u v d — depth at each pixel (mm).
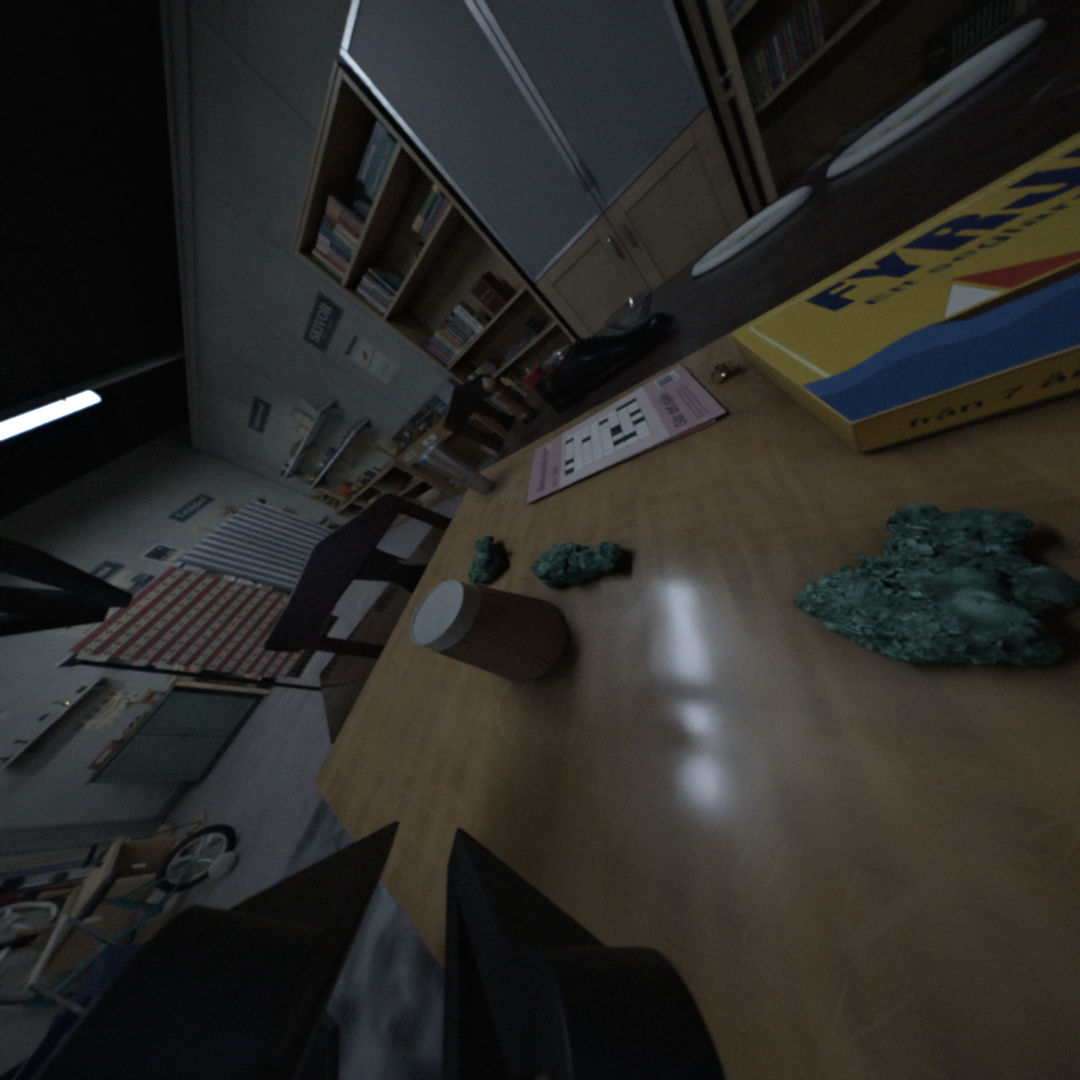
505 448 829
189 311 2300
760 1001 111
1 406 2597
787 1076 100
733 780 150
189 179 1616
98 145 1887
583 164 1180
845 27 882
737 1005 113
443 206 1401
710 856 140
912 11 962
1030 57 390
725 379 363
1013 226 198
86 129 1800
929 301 203
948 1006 92
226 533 1696
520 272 1564
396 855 246
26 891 1993
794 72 970
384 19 979
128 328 2961
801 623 172
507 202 1308
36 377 2640
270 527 1844
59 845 2377
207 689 3274
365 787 321
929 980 96
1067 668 113
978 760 113
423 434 2583
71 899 1668
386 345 2298
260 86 1309
